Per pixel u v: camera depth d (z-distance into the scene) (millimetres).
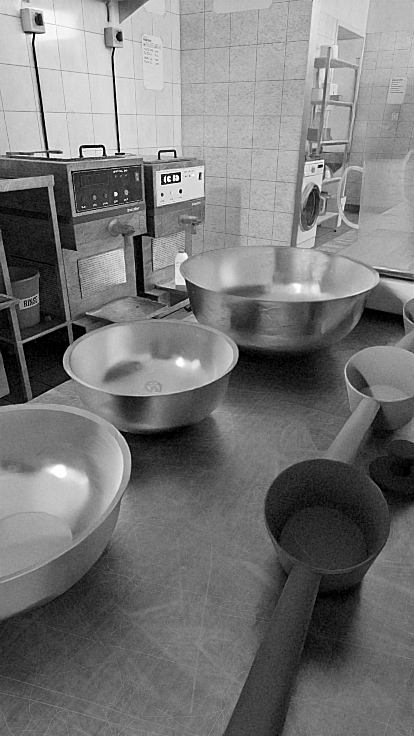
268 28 2876
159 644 257
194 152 3473
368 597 284
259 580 293
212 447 413
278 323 486
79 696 233
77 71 2592
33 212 2179
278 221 3321
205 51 3141
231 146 3298
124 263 2547
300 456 403
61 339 2442
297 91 2923
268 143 3147
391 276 683
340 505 315
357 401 424
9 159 2134
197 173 2730
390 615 273
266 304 475
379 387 473
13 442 351
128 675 242
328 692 236
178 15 3133
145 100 3080
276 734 199
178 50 3219
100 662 248
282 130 3064
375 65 6093
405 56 5883
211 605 278
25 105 2387
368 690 237
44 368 2452
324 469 299
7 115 2321
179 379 498
